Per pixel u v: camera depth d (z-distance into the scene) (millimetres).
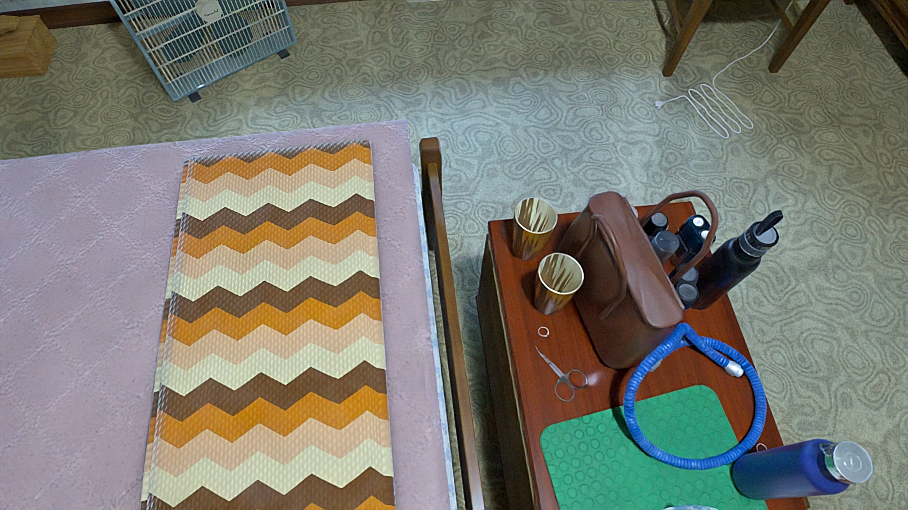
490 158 1790
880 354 1488
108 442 764
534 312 981
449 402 1413
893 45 2101
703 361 942
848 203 1730
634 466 855
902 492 1315
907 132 1882
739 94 1949
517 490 1029
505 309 984
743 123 1877
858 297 1571
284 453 748
